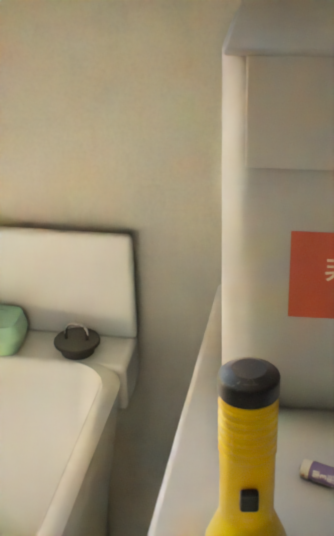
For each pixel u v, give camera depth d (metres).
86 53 0.925
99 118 0.957
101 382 0.988
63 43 0.925
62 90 0.949
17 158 0.996
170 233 1.007
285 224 0.692
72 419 1.044
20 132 0.980
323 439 0.740
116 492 1.205
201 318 1.052
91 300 1.043
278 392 0.551
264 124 0.648
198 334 1.063
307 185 0.674
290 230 0.694
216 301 0.934
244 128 0.663
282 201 0.683
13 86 0.957
